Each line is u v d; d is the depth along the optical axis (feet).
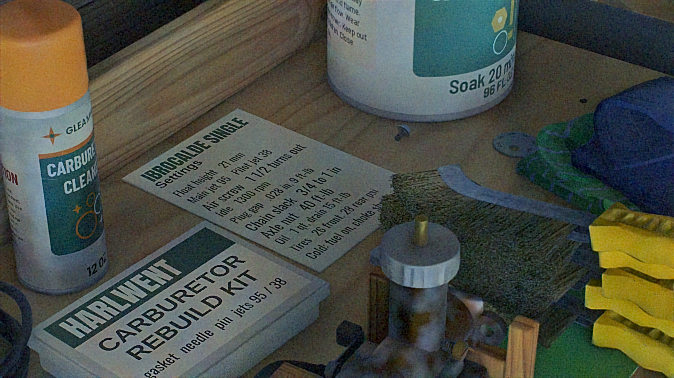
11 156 3.091
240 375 3.035
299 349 3.118
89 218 3.217
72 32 2.972
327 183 3.662
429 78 3.848
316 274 3.346
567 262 3.028
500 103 4.015
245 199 3.600
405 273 2.388
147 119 3.746
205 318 3.042
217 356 2.940
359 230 3.488
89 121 3.121
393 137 3.861
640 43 4.239
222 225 3.505
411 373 2.455
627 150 3.536
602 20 4.279
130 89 3.646
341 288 3.301
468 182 3.239
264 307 3.074
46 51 2.941
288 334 3.124
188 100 3.872
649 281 2.975
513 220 3.049
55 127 3.041
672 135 3.575
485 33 3.828
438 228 2.467
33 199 3.134
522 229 3.003
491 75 3.925
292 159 3.758
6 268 3.363
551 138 3.697
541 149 3.655
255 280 3.155
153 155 3.782
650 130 3.591
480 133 3.879
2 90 2.999
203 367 2.911
